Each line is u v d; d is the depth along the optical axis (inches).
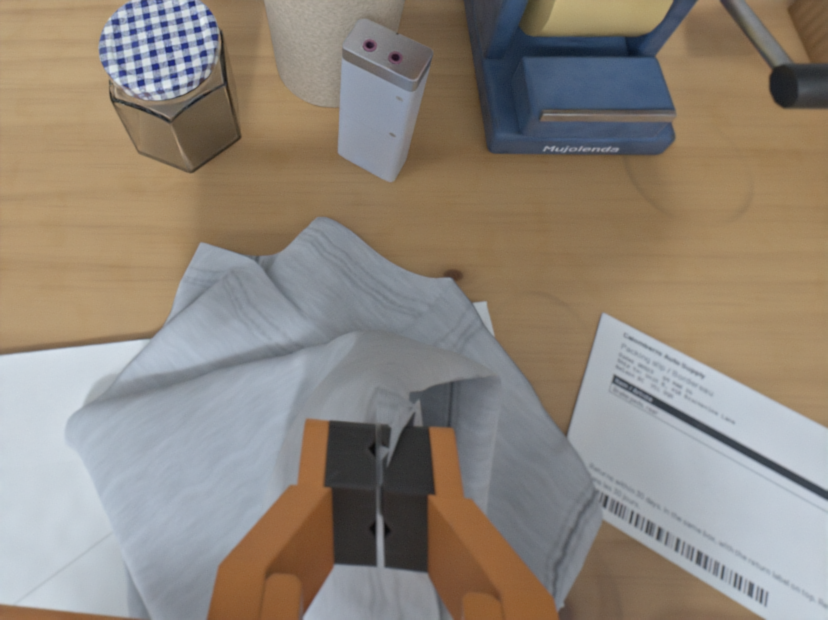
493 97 13.76
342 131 13.05
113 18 12.25
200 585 9.34
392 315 11.92
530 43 14.47
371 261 12.57
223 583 4.14
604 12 12.11
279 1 11.88
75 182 13.96
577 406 11.19
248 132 14.46
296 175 13.84
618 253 12.65
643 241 12.76
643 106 12.28
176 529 9.49
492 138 13.47
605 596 9.82
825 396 11.16
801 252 12.52
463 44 15.54
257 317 11.68
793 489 10.42
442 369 7.46
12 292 12.72
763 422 10.95
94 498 10.62
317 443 5.19
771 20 15.55
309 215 13.34
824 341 11.64
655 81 12.58
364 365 7.16
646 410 11.12
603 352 11.65
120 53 11.85
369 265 12.50
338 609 7.51
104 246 13.15
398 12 12.55
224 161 14.09
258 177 13.85
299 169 13.91
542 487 10.23
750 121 14.10
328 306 11.81
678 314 11.99
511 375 11.28
